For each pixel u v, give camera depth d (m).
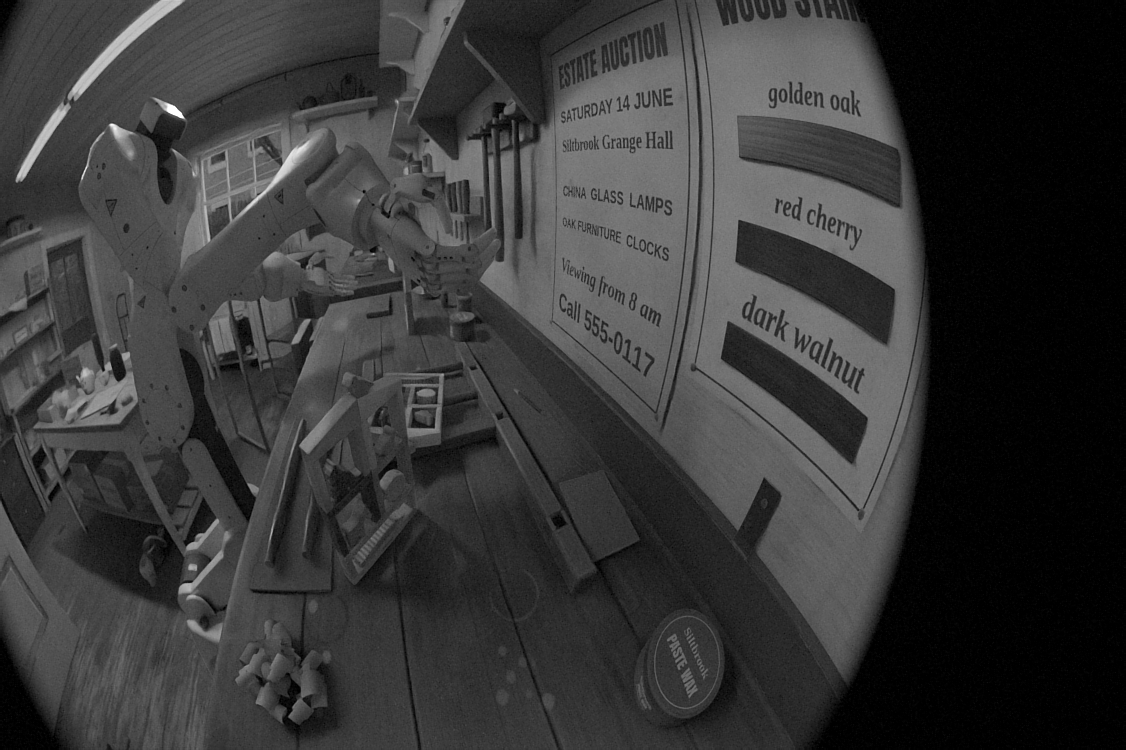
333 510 0.279
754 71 0.101
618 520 0.334
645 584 0.249
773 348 0.142
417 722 0.181
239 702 0.158
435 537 0.376
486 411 0.572
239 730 0.131
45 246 0.950
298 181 0.368
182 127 0.430
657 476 0.307
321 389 0.728
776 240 0.127
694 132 0.206
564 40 0.386
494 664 0.227
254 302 2.727
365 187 0.339
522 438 0.527
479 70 0.634
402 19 1.337
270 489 0.446
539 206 0.607
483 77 0.681
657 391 0.327
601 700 0.162
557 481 0.424
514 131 0.584
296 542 0.357
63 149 0.786
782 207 0.115
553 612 0.262
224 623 0.233
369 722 0.178
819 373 0.085
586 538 0.326
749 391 0.177
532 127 0.548
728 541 0.173
